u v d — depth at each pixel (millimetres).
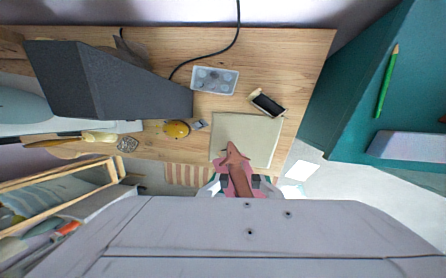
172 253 60
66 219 1002
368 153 222
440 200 1108
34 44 114
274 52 270
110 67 134
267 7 223
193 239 65
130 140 403
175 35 282
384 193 1155
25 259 958
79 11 271
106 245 62
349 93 242
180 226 72
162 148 407
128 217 78
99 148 444
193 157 404
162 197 96
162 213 81
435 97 186
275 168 379
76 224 969
